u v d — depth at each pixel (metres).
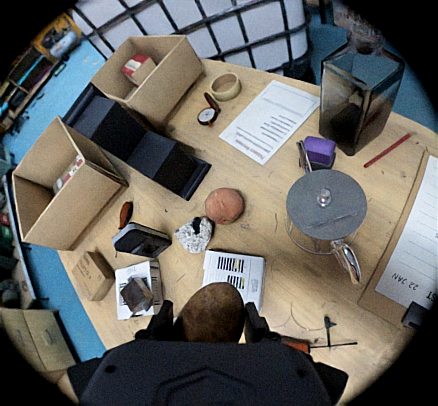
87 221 0.558
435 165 0.315
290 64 1.182
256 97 0.525
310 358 0.112
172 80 0.552
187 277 0.434
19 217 0.516
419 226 0.301
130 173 0.612
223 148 0.512
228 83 0.585
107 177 0.523
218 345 0.101
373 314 0.293
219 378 0.079
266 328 0.146
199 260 0.437
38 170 0.694
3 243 1.960
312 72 1.352
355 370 0.273
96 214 0.575
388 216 0.330
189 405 0.066
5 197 2.501
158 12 0.929
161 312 0.152
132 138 0.444
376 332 0.282
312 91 0.470
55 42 3.736
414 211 0.311
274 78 0.527
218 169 0.496
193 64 0.571
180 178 0.472
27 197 0.612
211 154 0.520
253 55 1.166
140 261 0.493
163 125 0.611
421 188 0.316
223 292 0.160
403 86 1.182
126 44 0.670
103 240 0.563
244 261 0.365
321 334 0.312
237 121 0.521
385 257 0.310
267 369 0.084
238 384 0.076
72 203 0.501
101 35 1.000
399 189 0.335
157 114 0.570
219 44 1.104
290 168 0.429
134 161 0.447
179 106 0.619
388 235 0.321
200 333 0.148
